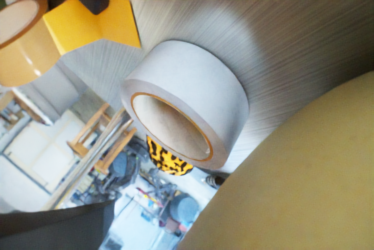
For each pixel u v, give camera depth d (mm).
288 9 99
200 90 136
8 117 4137
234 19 120
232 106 149
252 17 113
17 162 5022
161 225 6949
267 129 179
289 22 104
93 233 82
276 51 121
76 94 1722
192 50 149
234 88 151
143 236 8303
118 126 228
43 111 1489
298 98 137
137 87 152
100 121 3602
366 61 94
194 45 152
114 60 240
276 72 131
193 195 5028
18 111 4365
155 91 141
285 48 116
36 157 5274
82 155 2913
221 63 149
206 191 4045
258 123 180
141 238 8250
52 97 1519
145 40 181
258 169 54
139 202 6581
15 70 197
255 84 149
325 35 98
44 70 219
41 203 5196
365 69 97
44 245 54
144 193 4672
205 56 147
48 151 5465
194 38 149
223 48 141
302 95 133
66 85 1590
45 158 5398
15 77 203
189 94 133
